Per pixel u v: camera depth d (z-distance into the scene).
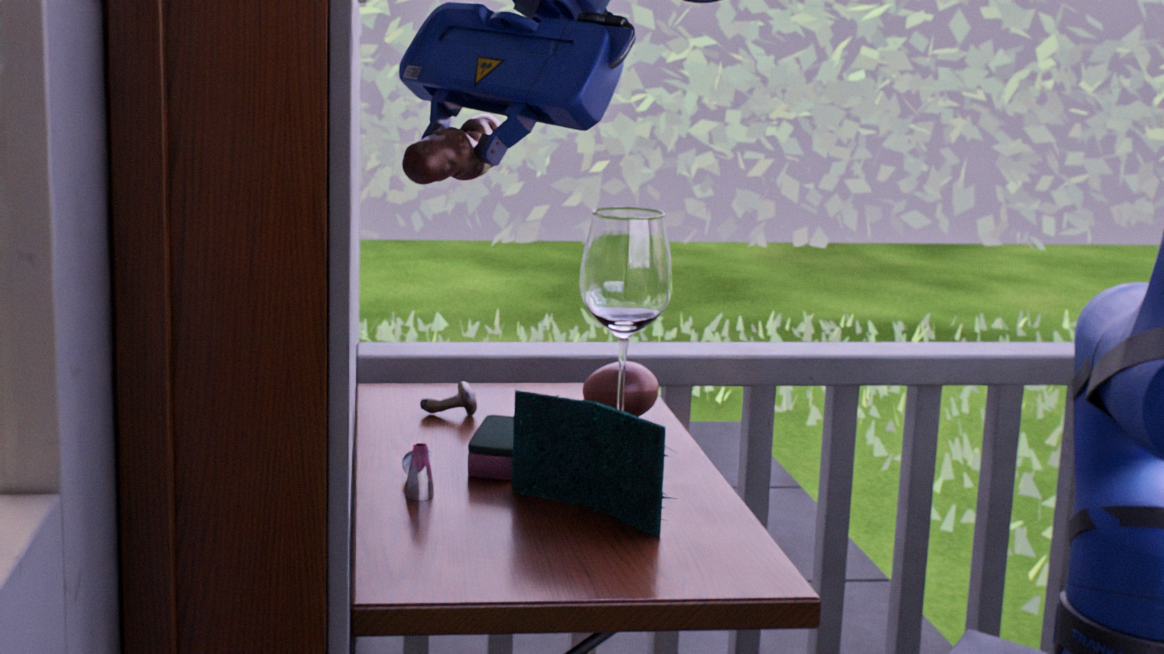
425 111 7.241
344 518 0.722
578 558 0.932
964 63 7.587
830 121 7.399
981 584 1.545
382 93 7.105
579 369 1.442
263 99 0.673
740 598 0.872
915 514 1.522
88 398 0.623
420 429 1.224
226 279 0.688
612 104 7.466
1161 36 7.652
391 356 1.424
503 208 7.299
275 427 0.704
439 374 1.431
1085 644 0.938
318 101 0.676
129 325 0.676
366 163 7.356
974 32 7.560
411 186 7.373
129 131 0.659
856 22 7.495
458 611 0.855
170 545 0.699
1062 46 7.519
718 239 7.654
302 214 0.685
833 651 1.544
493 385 1.380
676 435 1.221
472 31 0.972
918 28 7.530
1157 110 7.583
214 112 0.673
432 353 1.434
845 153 7.537
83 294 0.610
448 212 7.400
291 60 0.671
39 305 0.555
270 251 0.687
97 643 0.649
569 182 7.325
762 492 1.502
